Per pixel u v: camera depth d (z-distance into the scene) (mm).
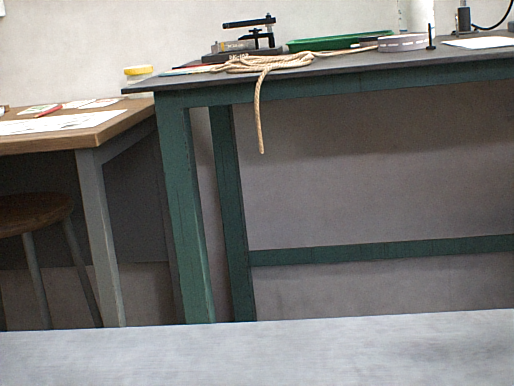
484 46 1246
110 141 1439
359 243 1878
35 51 1872
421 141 1799
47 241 1927
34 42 1867
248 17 1784
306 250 1815
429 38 1322
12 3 1851
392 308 1907
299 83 1262
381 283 1895
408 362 280
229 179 1777
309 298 1930
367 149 1821
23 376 302
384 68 1184
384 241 1869
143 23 1820
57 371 304
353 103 1799
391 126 1800
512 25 1548
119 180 1861
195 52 1820
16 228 1461
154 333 331
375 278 1894
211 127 1754
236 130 1852
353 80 1250
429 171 1813
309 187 1862
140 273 1976
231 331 325
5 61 1889
